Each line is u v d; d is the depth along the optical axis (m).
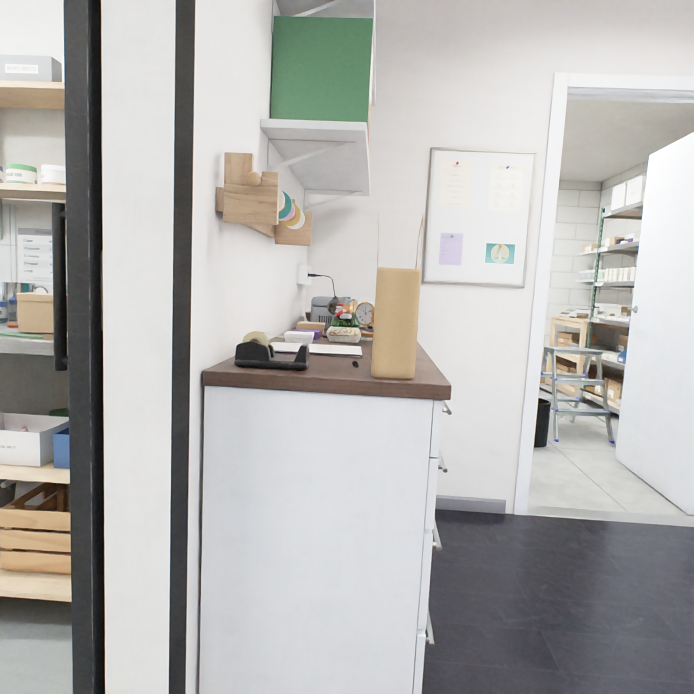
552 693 1.412
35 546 1.542
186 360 0.950
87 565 0.923
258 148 1.401
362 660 1.083
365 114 1.488
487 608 1.779
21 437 1.474
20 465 1.485
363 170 1.852
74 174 0.843
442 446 2.544
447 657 1.530
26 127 1.883
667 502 2.808
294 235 1.600
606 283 4.962
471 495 2.564
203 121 0.968
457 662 1.512
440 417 1.016
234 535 1.067
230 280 1.205
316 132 1.421
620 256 5.671
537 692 1.413
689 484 2.643
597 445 3.839
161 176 0.846
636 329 3.321
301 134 1.447
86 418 0.891
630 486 3.023
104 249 0.865
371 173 2.413
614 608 1.816
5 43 1.853
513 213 2.388
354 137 1.450
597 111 3.912
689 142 2.837
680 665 1.547
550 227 2.384
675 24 2.267
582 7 2.280
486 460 2.540
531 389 2.475
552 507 2.656
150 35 0.821
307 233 1.597
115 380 0.890
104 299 0.875
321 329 1.805
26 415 1.653
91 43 0.829
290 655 1.091
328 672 1.090
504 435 2.520
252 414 1.035
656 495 2.902
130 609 0.939
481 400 2.507
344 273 2.474
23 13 1.837
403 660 1.077
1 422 1.646
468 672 1.474
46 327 1.484
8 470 1.443
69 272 0.863
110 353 0.885
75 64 0.823
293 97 1.494
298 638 1.085
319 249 2.467
